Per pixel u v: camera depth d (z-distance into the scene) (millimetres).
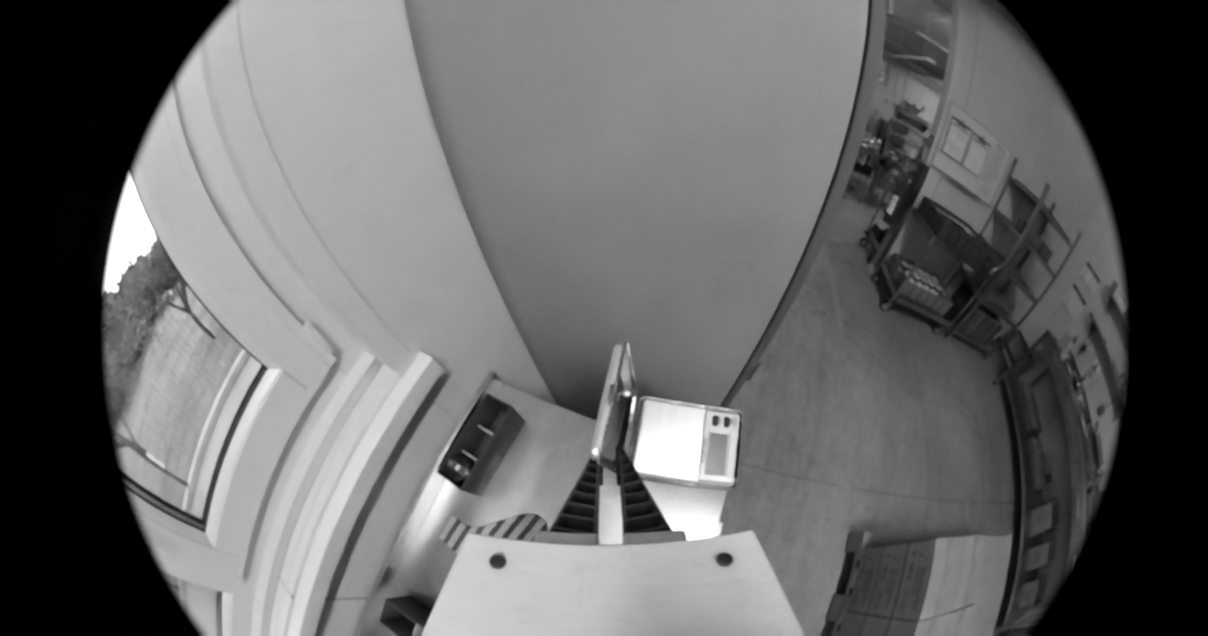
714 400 584
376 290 311
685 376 553
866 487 1079
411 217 328
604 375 682
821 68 126
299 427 281
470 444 515
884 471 1104
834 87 133
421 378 396
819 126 167
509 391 625
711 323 415
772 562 958
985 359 1351
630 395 253
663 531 114
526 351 745
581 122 250
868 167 3119
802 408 1411
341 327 349
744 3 108
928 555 413
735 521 1108
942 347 1528
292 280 245
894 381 1426
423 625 258
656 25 149
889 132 2864
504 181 344
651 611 64
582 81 211
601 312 496
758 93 170
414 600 324
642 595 70
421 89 243
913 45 1362
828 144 175
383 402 357
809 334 1706
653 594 70
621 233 351
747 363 460
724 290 358
